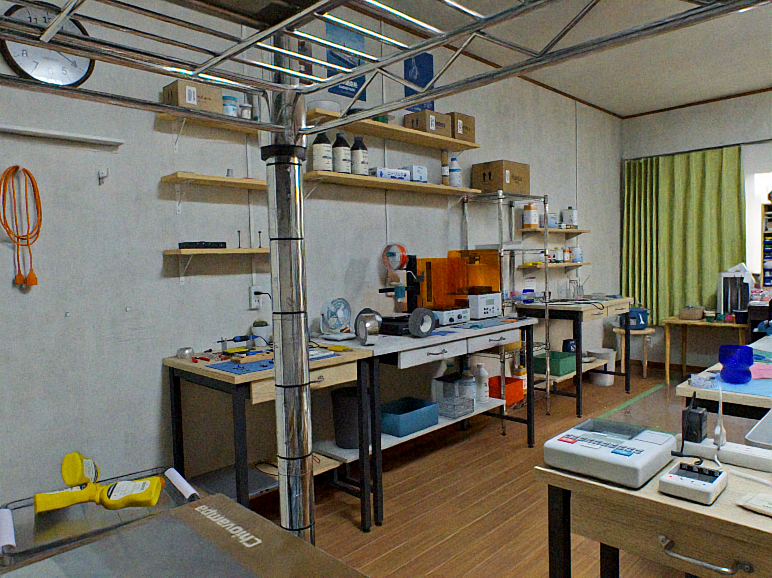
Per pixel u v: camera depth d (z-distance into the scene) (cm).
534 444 318.9
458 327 279.0
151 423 211.1
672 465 97.8
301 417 38.1
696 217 483.3
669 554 81.3
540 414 378.4
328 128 35.6
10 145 176.9
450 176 322.7
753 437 111.6
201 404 225.5
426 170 298.7
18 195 178.7
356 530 223.3
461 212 348.4
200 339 224.6
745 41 343.1
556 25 311.3
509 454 303.9
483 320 309.2
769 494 85.2
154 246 210.5
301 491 38.3
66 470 162.6
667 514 83.2
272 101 36.4
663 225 499.0
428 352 245.0
